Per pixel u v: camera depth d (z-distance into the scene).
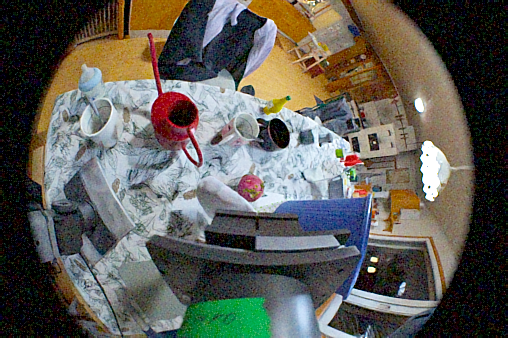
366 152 2.677
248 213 0.077
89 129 0.123
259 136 0.423
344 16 1.164
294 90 2.011
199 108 0.329
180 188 0.298
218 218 0.072
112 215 0.181
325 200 0.356
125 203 0.213
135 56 0.599
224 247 0.054
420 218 0.955
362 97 2.781
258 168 0.442
